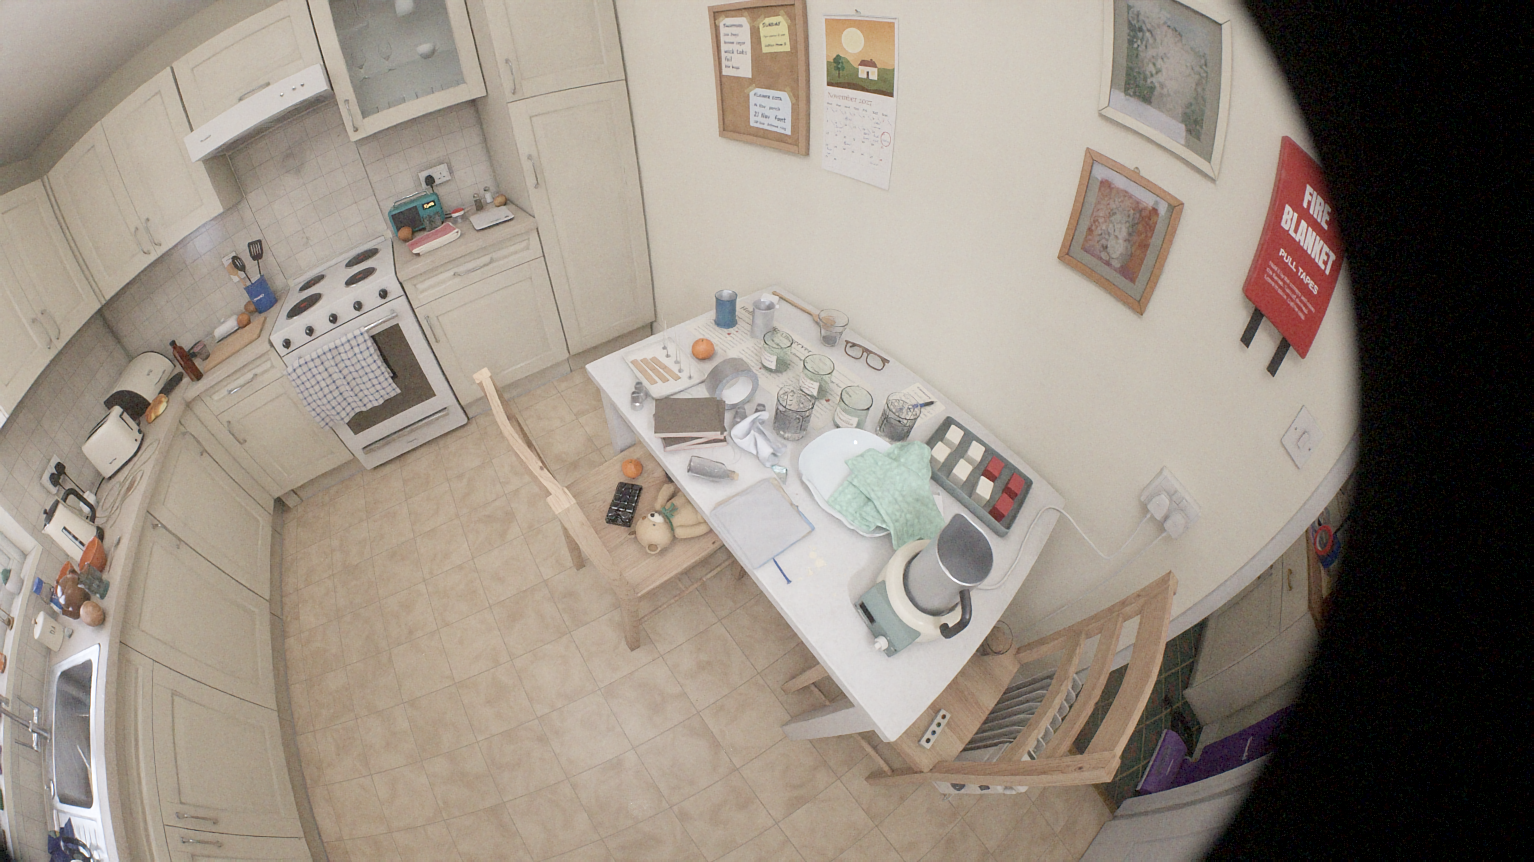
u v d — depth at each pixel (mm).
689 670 1187
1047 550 662
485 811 896
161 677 589
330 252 1775
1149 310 319
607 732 1075
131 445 968
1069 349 520
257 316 1591
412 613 1439
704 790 897
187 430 1237
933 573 459
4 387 374
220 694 783
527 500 1768
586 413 2086
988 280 656
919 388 902
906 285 875
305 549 1698
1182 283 233
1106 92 221
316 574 1593
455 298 1704
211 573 1061
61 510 548
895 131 688
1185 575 256
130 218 900
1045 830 359
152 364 1326
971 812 568
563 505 609
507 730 1103
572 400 2167
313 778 922
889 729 434
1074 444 555
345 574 1586
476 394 2041
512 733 1094
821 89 791
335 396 1572
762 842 736
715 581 1396
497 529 1682
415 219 1780
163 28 610
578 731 1086
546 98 1364
